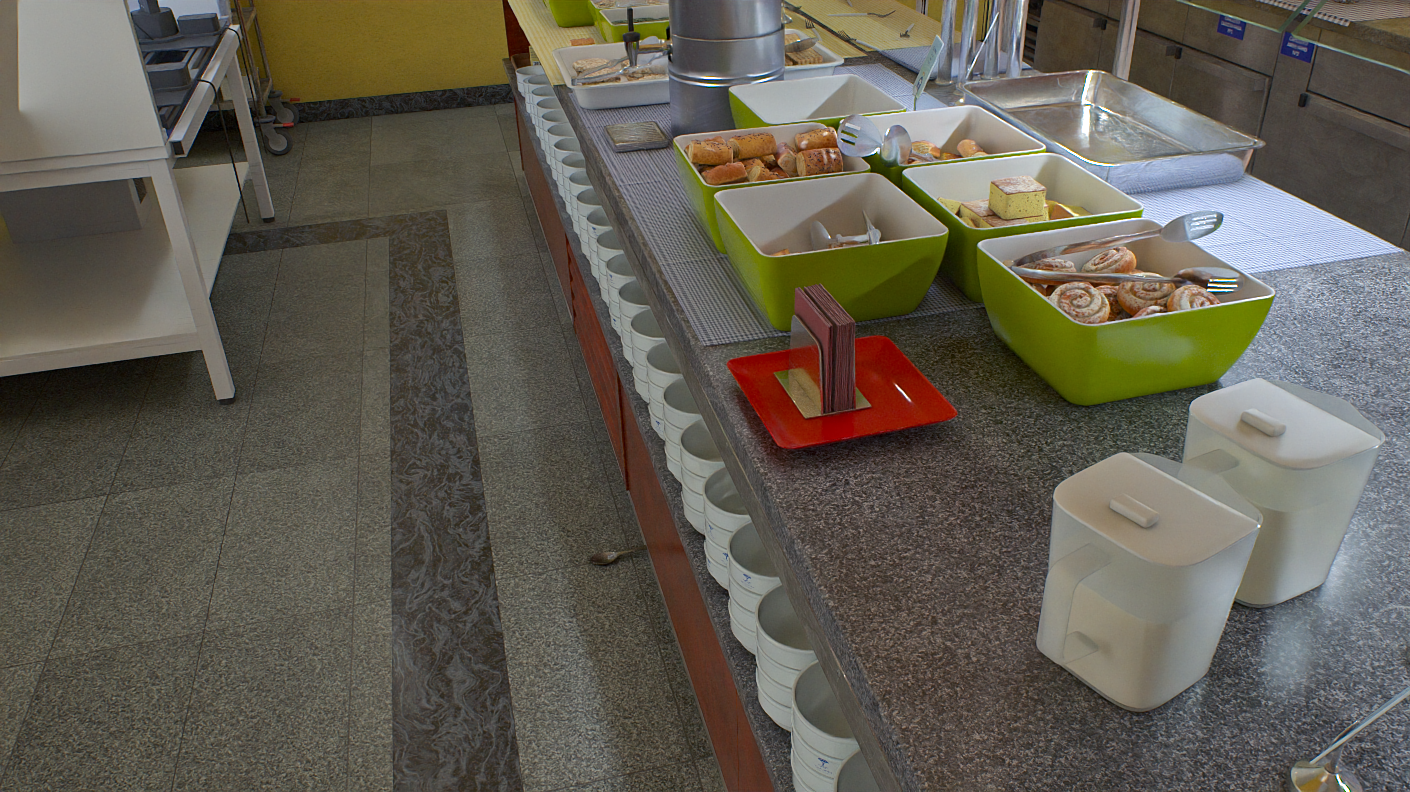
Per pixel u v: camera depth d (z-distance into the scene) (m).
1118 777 0.814
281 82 5.382
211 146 5.205
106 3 2.560
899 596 0.992
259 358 3.360
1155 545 0.799
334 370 3.281
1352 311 1.442
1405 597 0.971
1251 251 1.612
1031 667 0.912
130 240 3.583
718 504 1.618
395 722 2.085
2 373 2.926
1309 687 0.884
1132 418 1.235
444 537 2.570
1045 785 0.810
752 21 1.986
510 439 2.925
